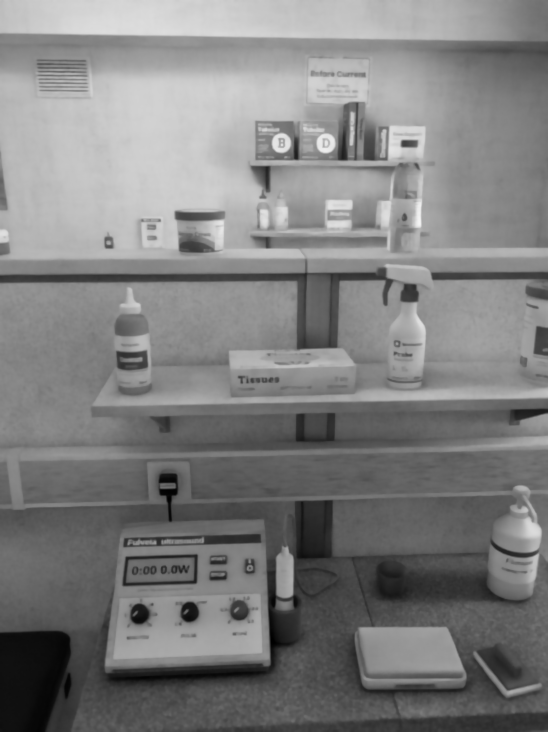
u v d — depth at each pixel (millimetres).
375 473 1325
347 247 3132
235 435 1336
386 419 1346
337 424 1343
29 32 2564
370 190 3062
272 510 1391
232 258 1217
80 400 1294
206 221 1221
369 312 1278
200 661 1073
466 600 1284
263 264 1222
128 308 1080
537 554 1265
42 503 1300
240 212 3054
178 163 2974
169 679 1083
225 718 1007
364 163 2811
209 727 992
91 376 1281
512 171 3076
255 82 2896
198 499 1318
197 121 2928
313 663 1119
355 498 1340
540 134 3035
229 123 2938
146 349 1103
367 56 2891
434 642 1121
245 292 1252
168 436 1327
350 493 1334
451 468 1332
